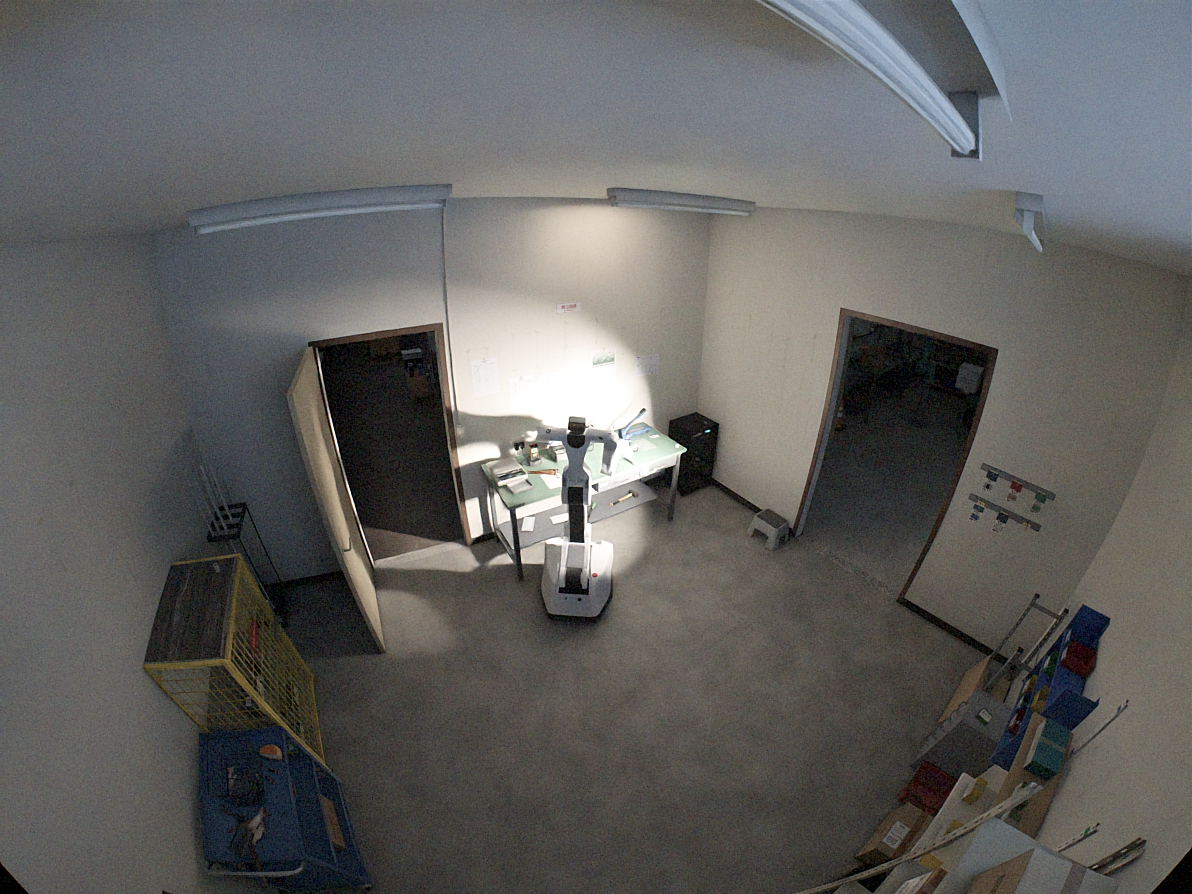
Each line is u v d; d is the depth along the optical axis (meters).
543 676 2.389
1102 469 1.309
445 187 1.843
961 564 2.200
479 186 2.076
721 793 1.508
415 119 0.647
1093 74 0.146
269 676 1.493
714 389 4.449
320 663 2.196
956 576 2.225
